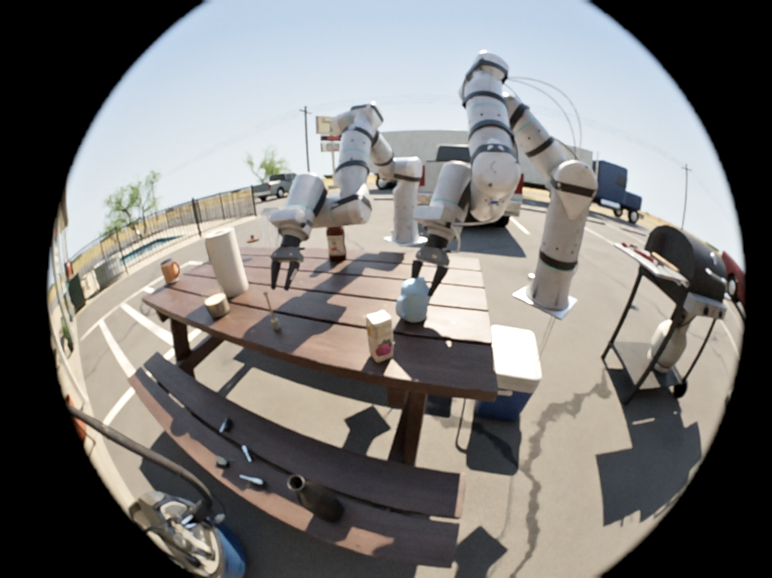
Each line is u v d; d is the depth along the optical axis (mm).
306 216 593
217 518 389
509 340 1081
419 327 578
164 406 555
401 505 416
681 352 722
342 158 651
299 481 289
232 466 449
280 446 539
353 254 1066
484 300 687
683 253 564
